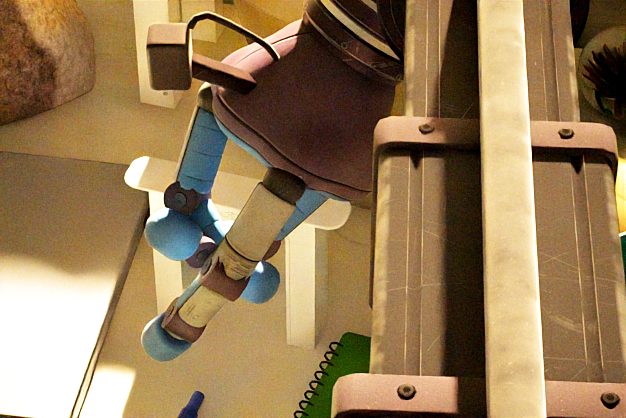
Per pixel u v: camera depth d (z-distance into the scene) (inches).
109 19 52.55
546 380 20.58
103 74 50.56
